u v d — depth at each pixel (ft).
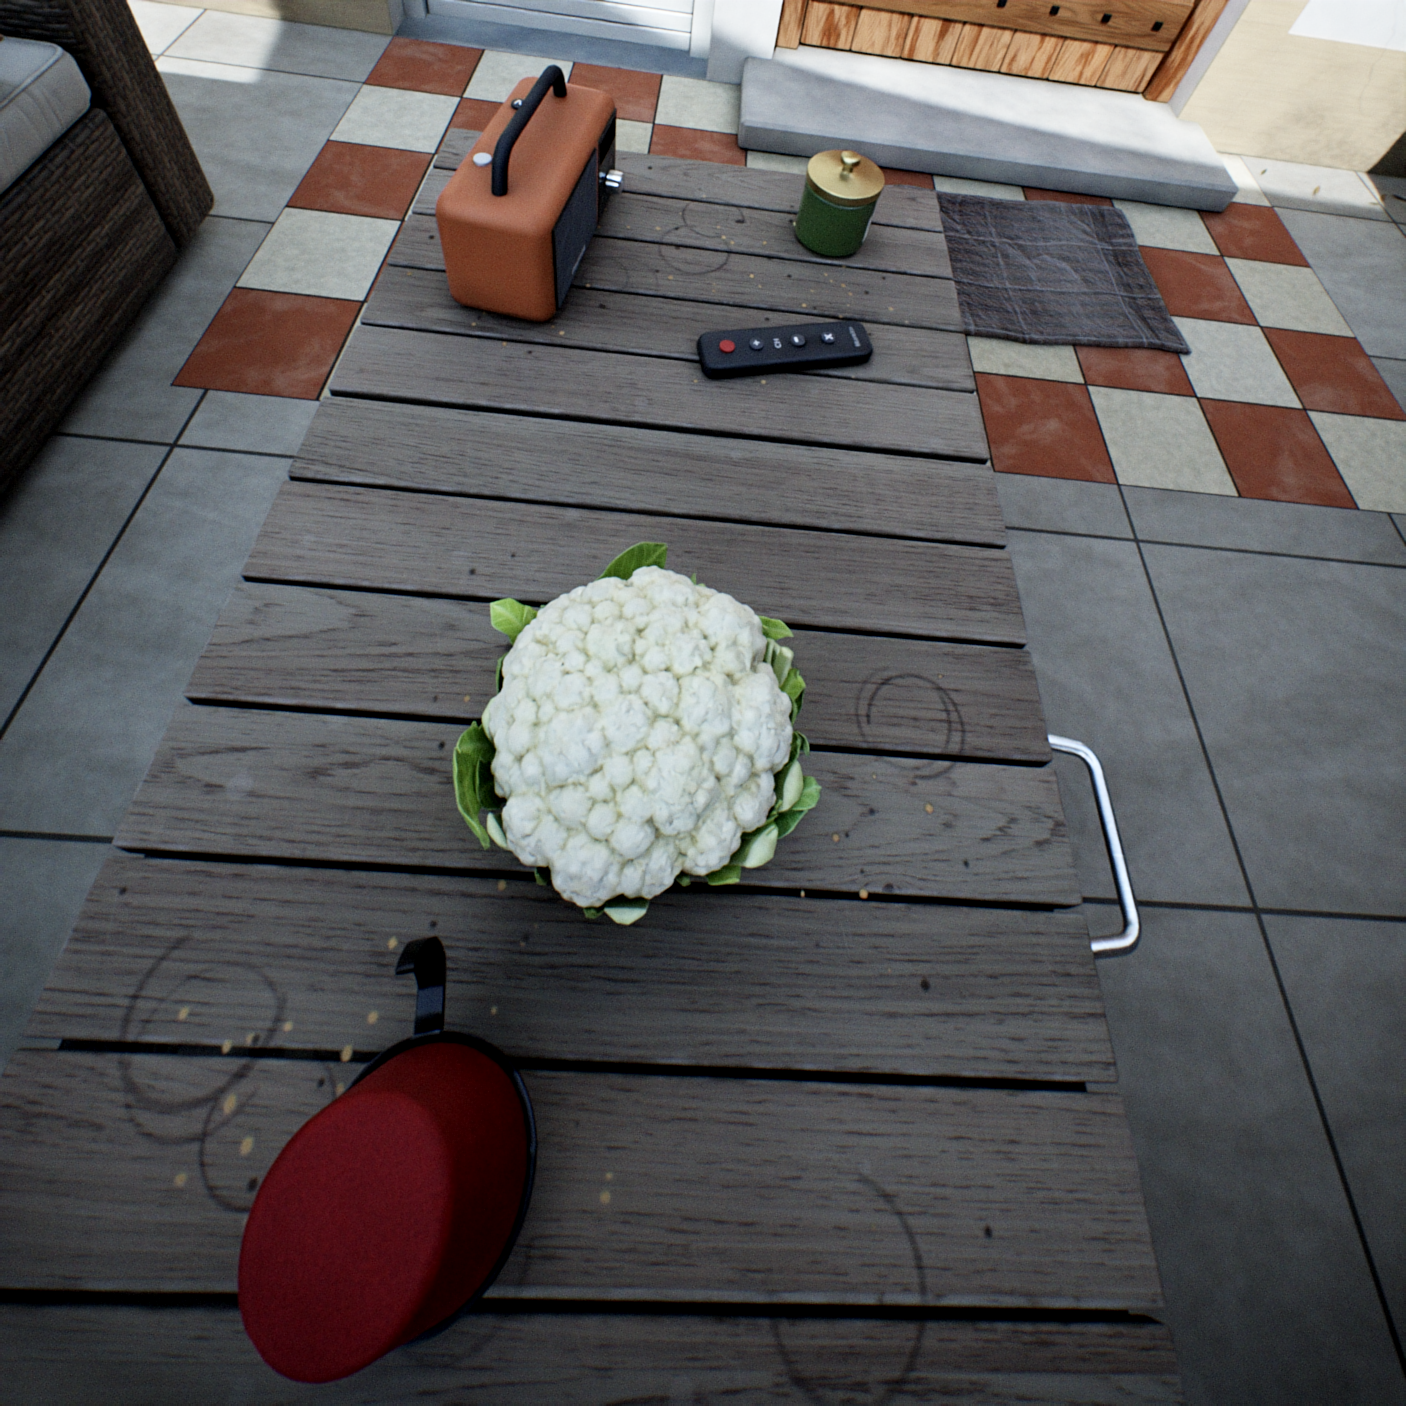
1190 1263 2.294
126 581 3.122
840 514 2.148
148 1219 1.196
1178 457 4.254
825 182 2.638
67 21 3.204
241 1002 1.365
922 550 2.110
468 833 1.566
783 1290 1.235
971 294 4.851
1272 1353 2.202
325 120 5.136
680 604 1.545
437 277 2.511
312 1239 0.824
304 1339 0.782
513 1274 1.209
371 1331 0.790
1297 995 2.752
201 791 1.552
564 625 1.514
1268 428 4.481
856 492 2.200
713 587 1.965
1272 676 3.510
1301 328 5.091
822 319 2.619
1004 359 4.555
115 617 3.032
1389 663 3.629
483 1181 0.968
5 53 3.091
